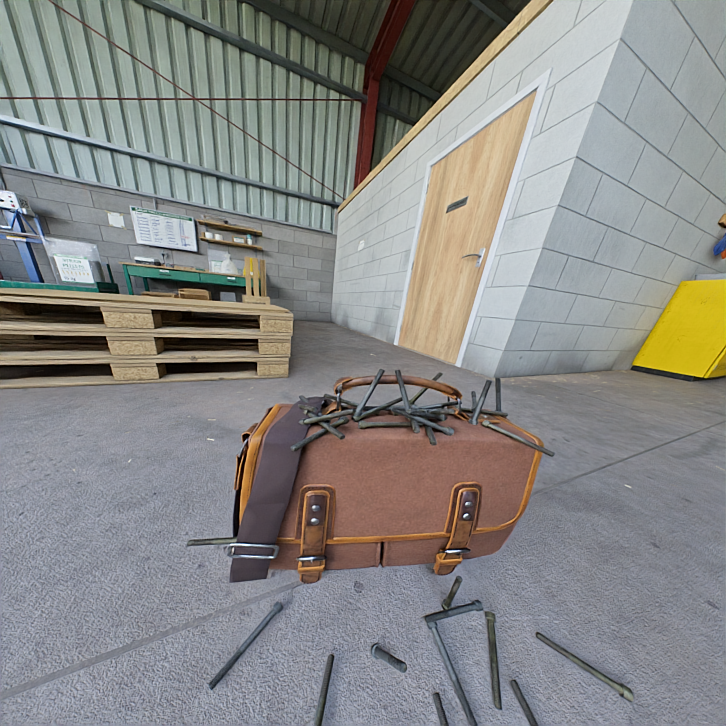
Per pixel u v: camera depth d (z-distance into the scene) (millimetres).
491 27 3437
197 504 468
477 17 3350
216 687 253
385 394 1142
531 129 1309
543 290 1438
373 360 1836
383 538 310
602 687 275
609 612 348
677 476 687
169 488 501
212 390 1021
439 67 3974
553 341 1688
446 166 1905
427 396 1162
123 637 283
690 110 1305
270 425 311
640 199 1439
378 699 254
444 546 348
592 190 1270
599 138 1156
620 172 1293
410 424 324
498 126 1497
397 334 2638
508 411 1059
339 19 3399
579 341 1817
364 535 308
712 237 1946
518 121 1386
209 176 3681
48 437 630
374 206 3040
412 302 2388
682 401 1430
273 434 281
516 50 1378
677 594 379
